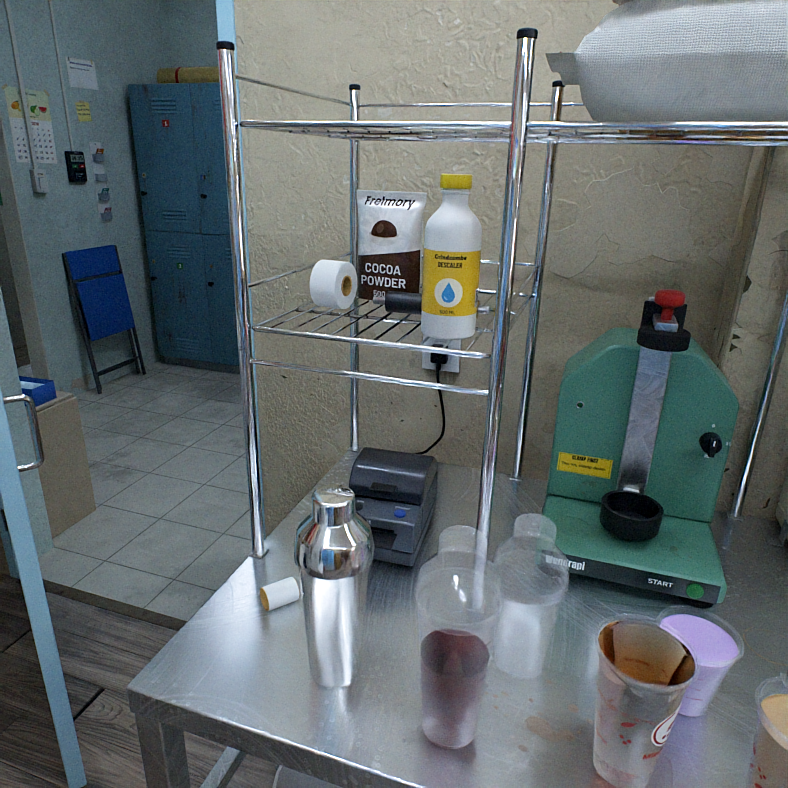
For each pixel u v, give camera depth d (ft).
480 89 3.679
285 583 2.739
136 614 6.374
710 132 2.264
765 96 1.876
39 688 5.471
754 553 3.221
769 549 3.258
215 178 12.097
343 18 3.802
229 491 8.795
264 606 2.734
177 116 11.926
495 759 2.067
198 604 6.549
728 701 2.316
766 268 3.156
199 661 2.440
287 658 2.466
